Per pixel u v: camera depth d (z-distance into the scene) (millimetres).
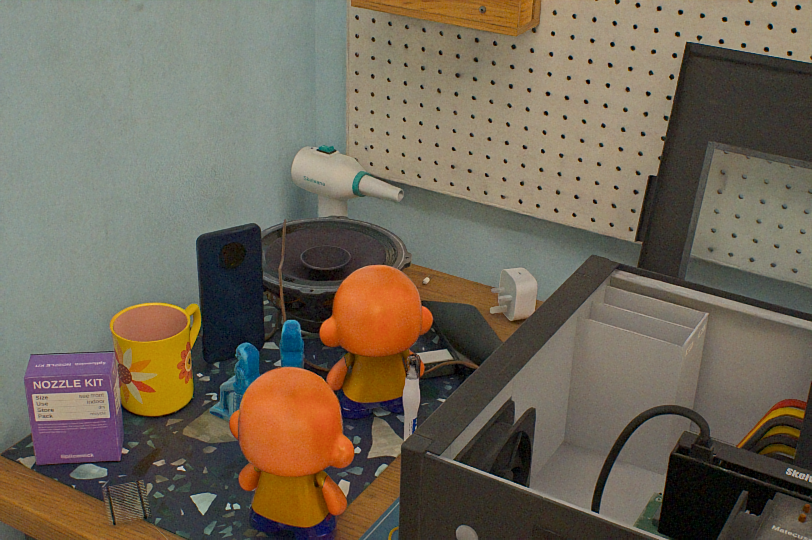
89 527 1148
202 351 1403
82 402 1198
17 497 1186
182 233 1483
